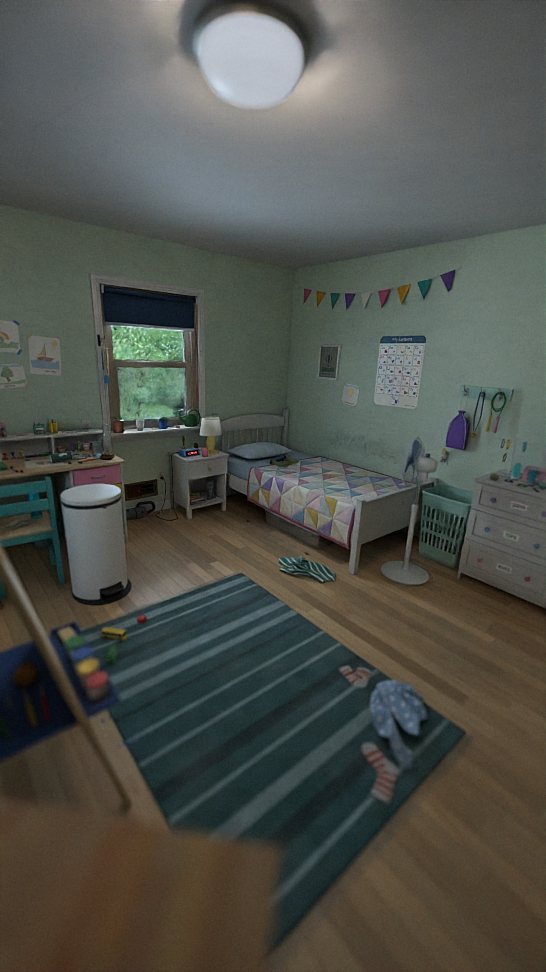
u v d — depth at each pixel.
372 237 3.157
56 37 1.244
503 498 2.737
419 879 1.304
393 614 2.639
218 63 1.178
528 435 2.970
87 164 2.103
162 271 3.570
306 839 1.392
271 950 1.133
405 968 1.115
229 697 1.946
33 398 3.201
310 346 4.443
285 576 3.032
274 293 4.369
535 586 2.677
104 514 2.494
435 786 1.588
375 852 1.369
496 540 2.819
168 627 2.415
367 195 2.343
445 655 2.293
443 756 1.704
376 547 3.558
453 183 2.138
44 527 2.684
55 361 3.229
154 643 2.280
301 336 4.520
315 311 4.307
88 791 1.517
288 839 1.390
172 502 4.176
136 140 1.836
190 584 2.876
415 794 1.556
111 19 1.166
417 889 1.280
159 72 1.379
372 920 1.205
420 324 3.452
